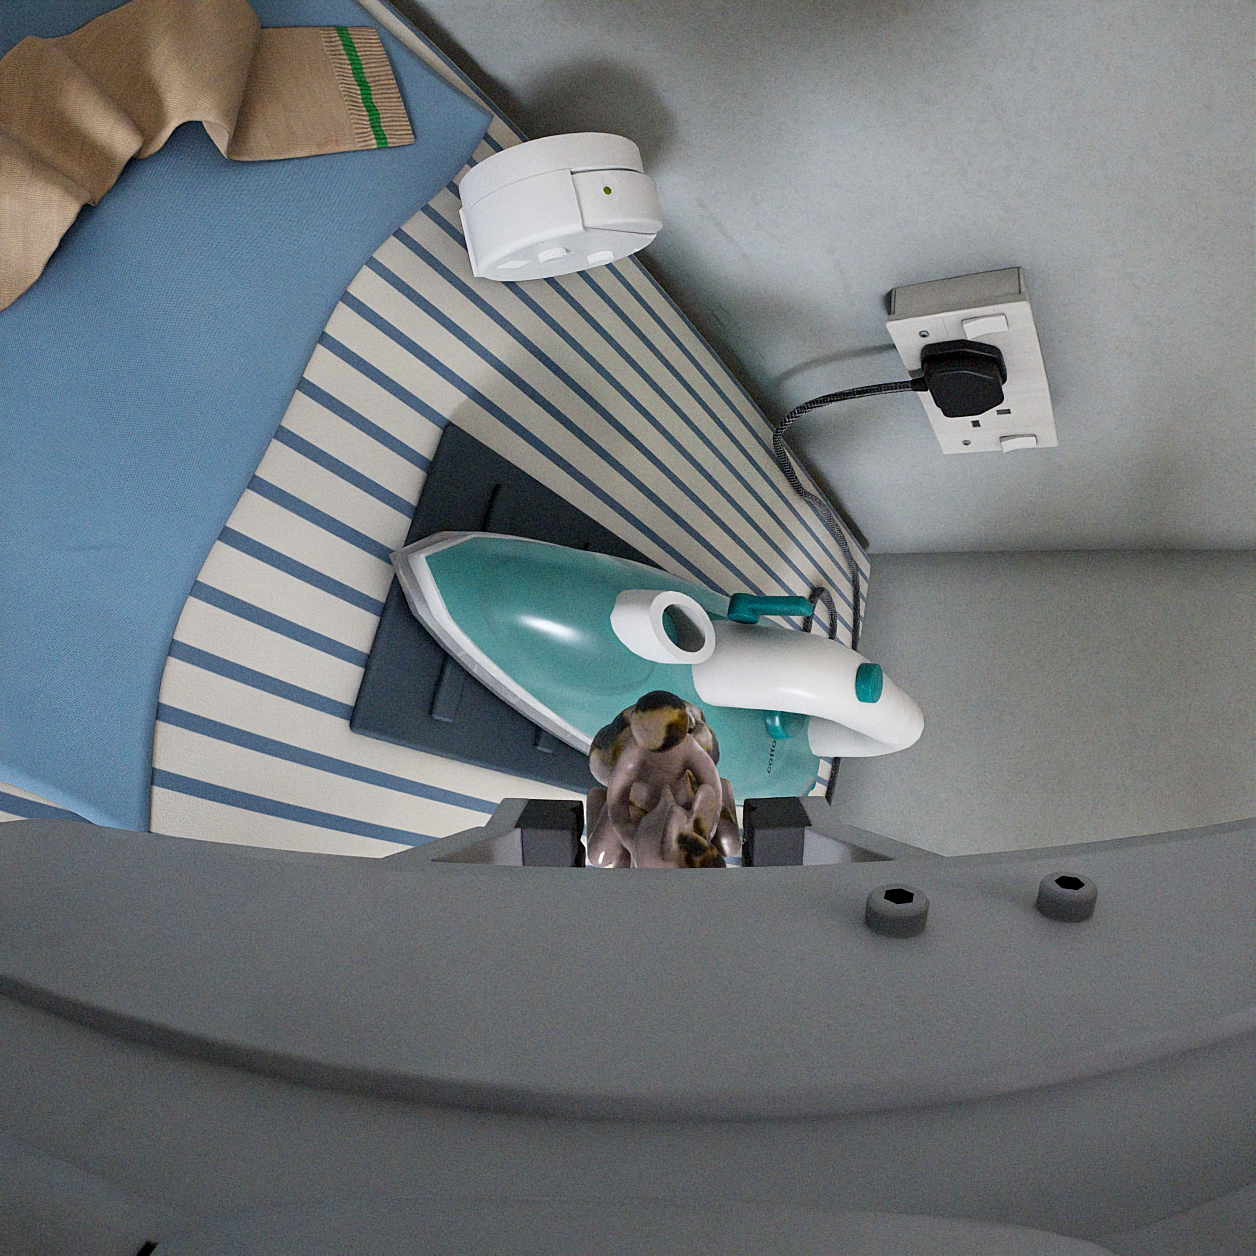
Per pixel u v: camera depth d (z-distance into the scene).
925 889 0.065
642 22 0.267
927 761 0.642
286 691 0.246
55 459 0.177
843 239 0.371
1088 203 0.284
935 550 0.711
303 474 0.248
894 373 0.472
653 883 0.071
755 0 0.243
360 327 0.262
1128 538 0.564
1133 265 0.307
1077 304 0.351
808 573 0.592
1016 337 0.358
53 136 0.153
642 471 0.409
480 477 0.308
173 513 0.209
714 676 0.295
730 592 0.489
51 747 0.178
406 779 0.288
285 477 0.242
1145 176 0.253
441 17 0.279
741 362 0.513
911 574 0.724
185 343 0.207
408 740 0.282
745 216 0.376
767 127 0.311
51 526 0.177
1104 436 0.452
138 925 0.058
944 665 0.666
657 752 0.112
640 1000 0.051
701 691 0.302
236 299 0.220
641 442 0.407
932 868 0.070
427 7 0.274
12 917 0.055
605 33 0.277
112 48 0.161
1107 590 0.584
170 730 0.211
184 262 0.203
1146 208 0.269
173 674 0.212
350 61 0.238
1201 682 0.501
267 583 0.239
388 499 0.278
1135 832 0.498
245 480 0.228
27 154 0.139
